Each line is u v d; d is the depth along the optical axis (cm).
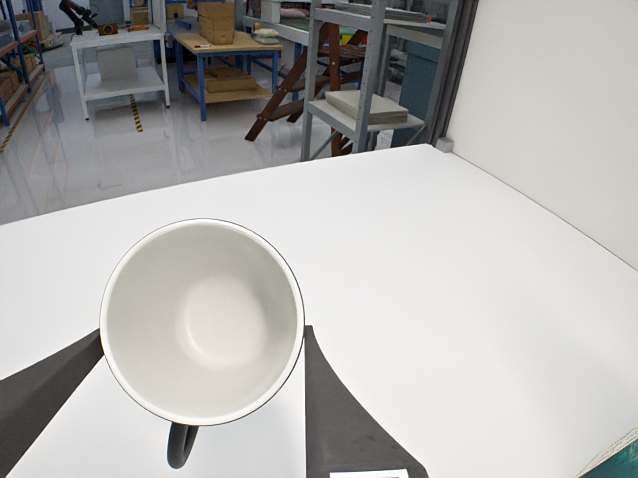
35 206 186.6
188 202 55.6
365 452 8.4
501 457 27.8
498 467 27.0
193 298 22.5
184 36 330.8
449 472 26.8
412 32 165.2
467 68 71.7
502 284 46.2
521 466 27.0
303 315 15.2
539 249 53.5
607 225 54.5
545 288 46.2
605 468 22.0
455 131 79.5
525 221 59.9
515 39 60.2
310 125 190.1
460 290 44.7
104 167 228.5
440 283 45.5
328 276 44.9
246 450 27.3
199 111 327.5
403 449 8.5
